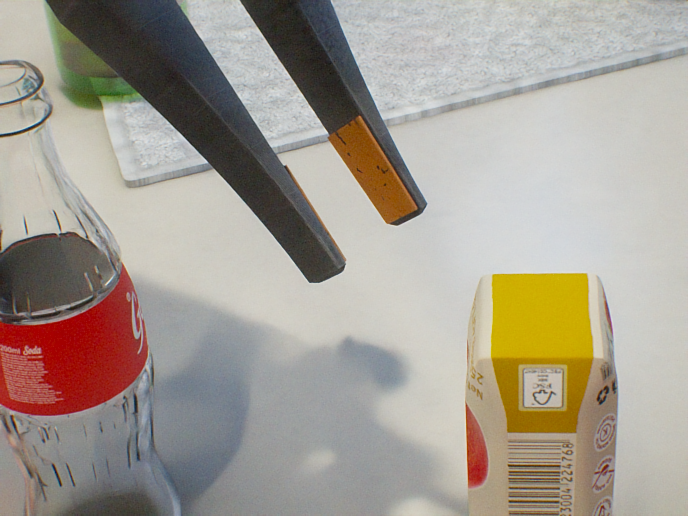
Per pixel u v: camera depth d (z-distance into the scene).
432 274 0.573
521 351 0.365
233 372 0.532
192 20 0.780
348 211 0.616
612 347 0.382
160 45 0.378
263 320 0.557
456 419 0.500
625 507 0.458
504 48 0.721
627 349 0.524
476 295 0.393
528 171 0.631
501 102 0.684
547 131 0.658
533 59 0.709
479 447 0.384
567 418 0.368
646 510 0.456
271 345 0.544
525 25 0.741
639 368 0.514
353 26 0.757
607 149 0.641
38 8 0.823
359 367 0.529
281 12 0.407
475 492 0.397
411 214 0.413
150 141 0.673
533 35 0.731
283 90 0.704
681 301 0.545
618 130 0.654
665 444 0.480
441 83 0.696
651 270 0.563
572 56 0.708
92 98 0.723
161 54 0.378
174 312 0.567
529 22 0.744
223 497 0.478
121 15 0.375
